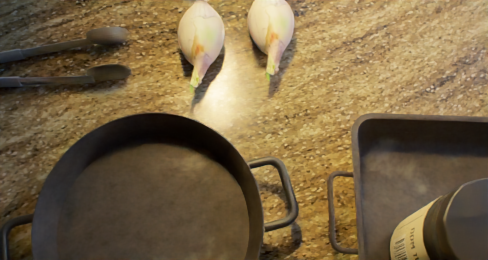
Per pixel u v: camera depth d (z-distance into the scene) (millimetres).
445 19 641
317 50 624
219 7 650
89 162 562
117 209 543
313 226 539
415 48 625
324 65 616
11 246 533
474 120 538
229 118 589
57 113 593
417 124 546
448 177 558
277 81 608
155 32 636
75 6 652
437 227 401
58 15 647
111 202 546
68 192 550
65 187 544
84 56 623
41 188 514
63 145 577
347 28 637
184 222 537
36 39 633
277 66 580
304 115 590
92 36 602
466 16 643
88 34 601
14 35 635
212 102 597
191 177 556
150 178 556
